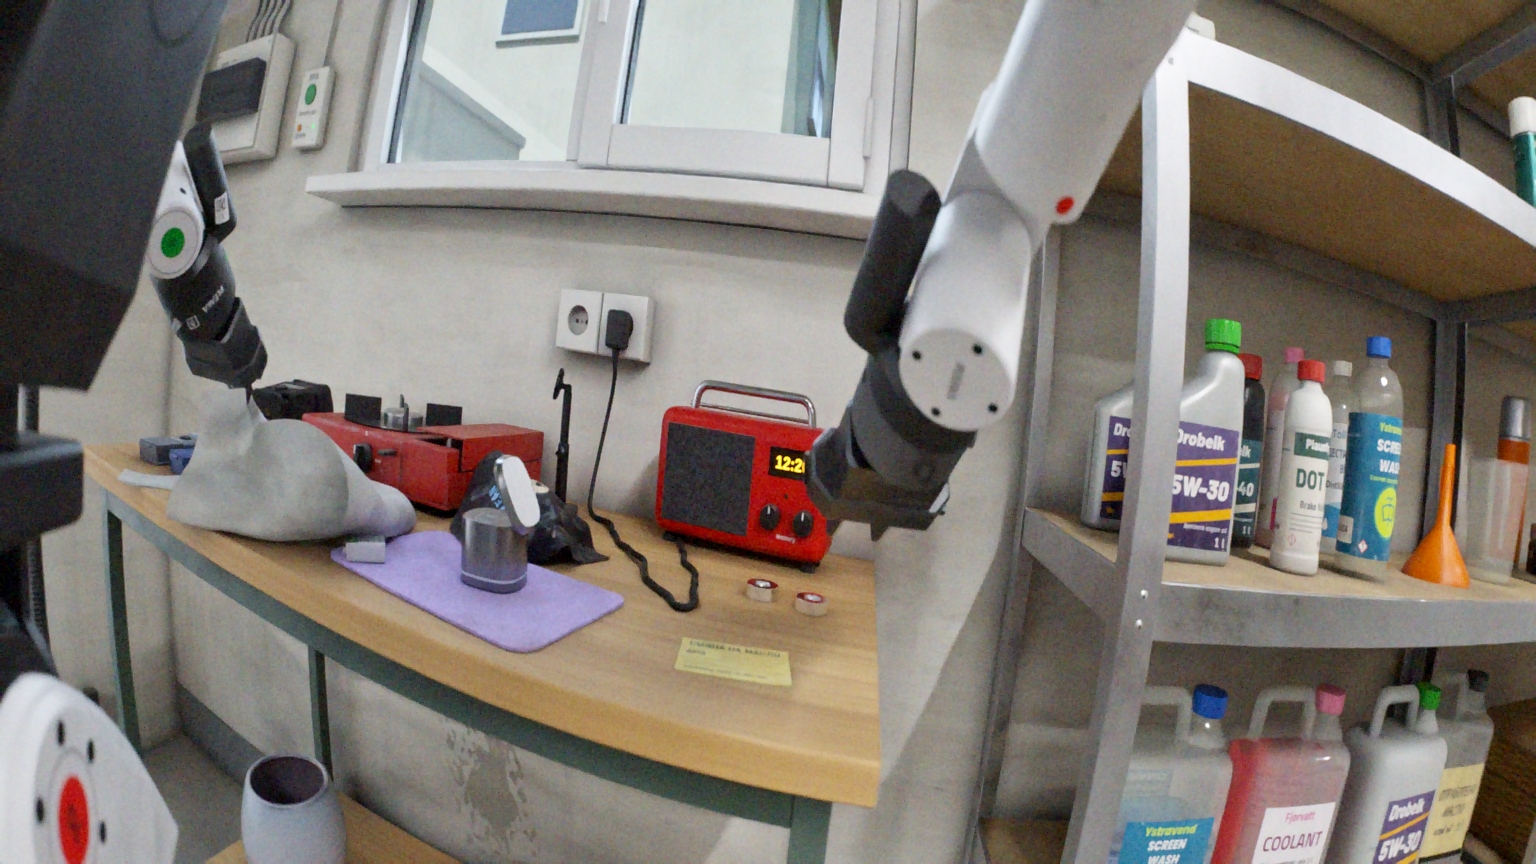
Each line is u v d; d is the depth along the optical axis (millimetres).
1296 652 902
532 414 1080
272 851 723
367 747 1144
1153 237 513
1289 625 490
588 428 1066
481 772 1101
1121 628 511
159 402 1219
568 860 1079
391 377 1123
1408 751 539
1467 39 677
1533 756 513
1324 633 483
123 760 160
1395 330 868
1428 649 823
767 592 722
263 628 1190
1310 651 897
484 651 460
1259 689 913
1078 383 963
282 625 516
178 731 1249
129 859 148
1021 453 976
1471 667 822
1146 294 525
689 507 893
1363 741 600
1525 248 494
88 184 117
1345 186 622
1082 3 222
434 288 1109
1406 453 864
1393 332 869
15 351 97
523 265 1082
